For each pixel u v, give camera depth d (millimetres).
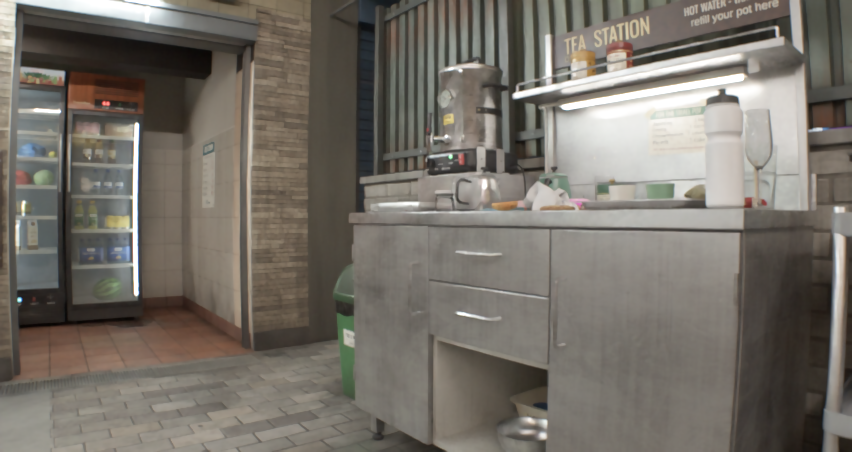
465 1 2589
